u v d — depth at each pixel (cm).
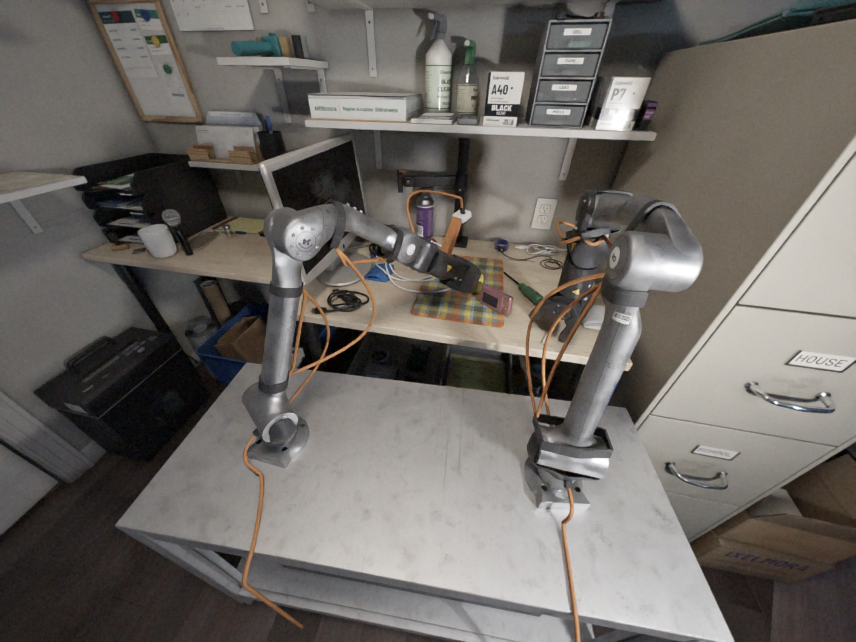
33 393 103.1
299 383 77.0
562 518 53.7
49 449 108.4
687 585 46.7
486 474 59.6
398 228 60.8
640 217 37.1
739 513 84.2
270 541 50.7
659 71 81.0
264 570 85.0
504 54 89.2
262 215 139.1
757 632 86.7
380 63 96.6
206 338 142.2
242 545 50.2
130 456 123.0
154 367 119.5
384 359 139.5
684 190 64.3
